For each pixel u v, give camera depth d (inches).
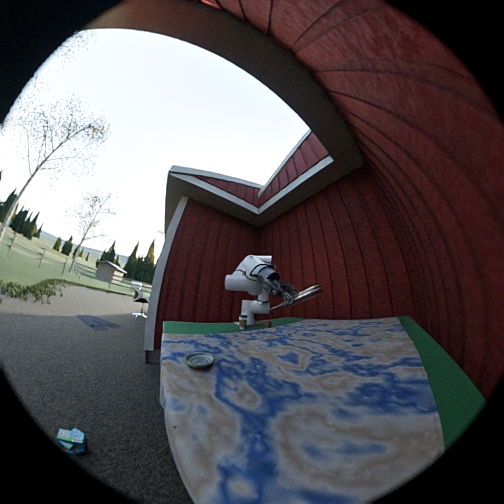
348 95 14.77
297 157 72.30
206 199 81.86
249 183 99.70
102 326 49.30
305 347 18.52
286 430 3.43
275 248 89.34
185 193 75.62
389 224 34.96
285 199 78.99
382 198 38.61
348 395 5.35
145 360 37.48
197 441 2.22
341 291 45.99
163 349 12.92
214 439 2.61
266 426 3.89
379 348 11.46
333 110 28.54
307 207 75.08
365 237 42.81
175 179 64.09
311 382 8.50
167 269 59.62
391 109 7.49
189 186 70.24
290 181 73.67
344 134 36.13
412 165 11.07
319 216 66.15
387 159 19.79
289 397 6.76
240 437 2.98
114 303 123.71
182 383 7.34
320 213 65.99
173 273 61.64
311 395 6.59
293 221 81.49
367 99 10.65
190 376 8.76
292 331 30.70
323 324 35.58
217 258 80.13
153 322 46.49
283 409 5.41
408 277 26.35
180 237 69.60
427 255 16.24
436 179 7.07
